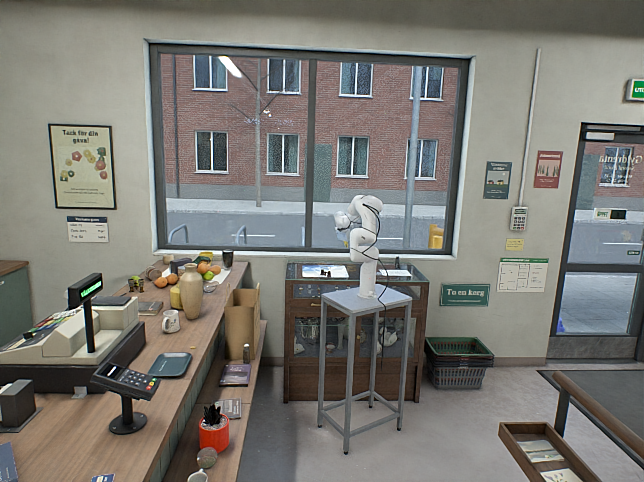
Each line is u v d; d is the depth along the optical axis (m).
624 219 3.585
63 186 3.128
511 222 3.383
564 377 1.589
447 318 3.538
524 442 1.599
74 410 1.367
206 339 1.922
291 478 2.315
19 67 2.955
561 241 3.461
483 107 3.205
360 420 2.848
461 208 3.357
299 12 2.994
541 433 1.655
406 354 2.646
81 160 3.099
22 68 2.957
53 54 2.952
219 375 2.062
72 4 2.895
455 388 3.270
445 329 3.557
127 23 2.941
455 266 3.449
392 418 2.689
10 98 2.992
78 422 1.308
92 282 1.448
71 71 2.981
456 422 2.860
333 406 2.786
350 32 3.041
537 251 3.466
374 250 2.495
